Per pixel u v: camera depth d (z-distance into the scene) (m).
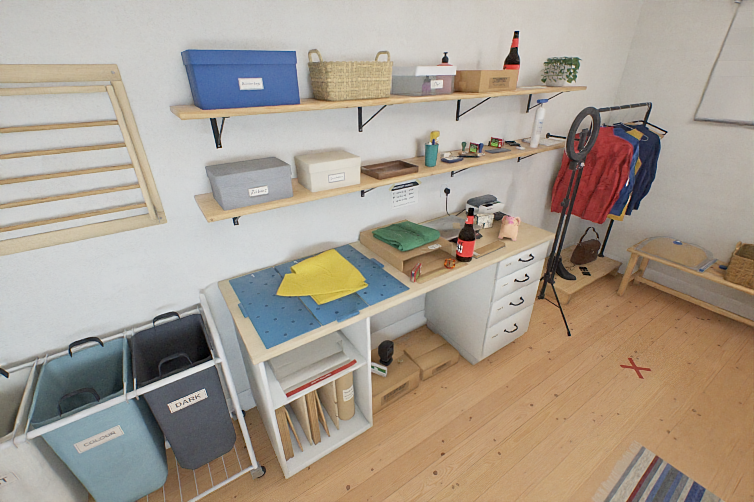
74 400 1.397
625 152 2.342
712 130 2.522
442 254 1.843
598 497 1.587
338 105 1.320
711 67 2.441
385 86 1.442
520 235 2.042
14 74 1.023
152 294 1.497
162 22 1.175
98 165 1.227
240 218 1.581
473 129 2.180
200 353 1.635
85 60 1.108
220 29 1.270
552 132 2.659
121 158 1.256
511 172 2.568
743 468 1.693
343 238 1.947
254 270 1.720
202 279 1.593
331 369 1.554
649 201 2.966
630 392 2.096
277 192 1.352
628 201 2.545
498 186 2.546
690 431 1.868
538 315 2.757
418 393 2.109
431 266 1.731
